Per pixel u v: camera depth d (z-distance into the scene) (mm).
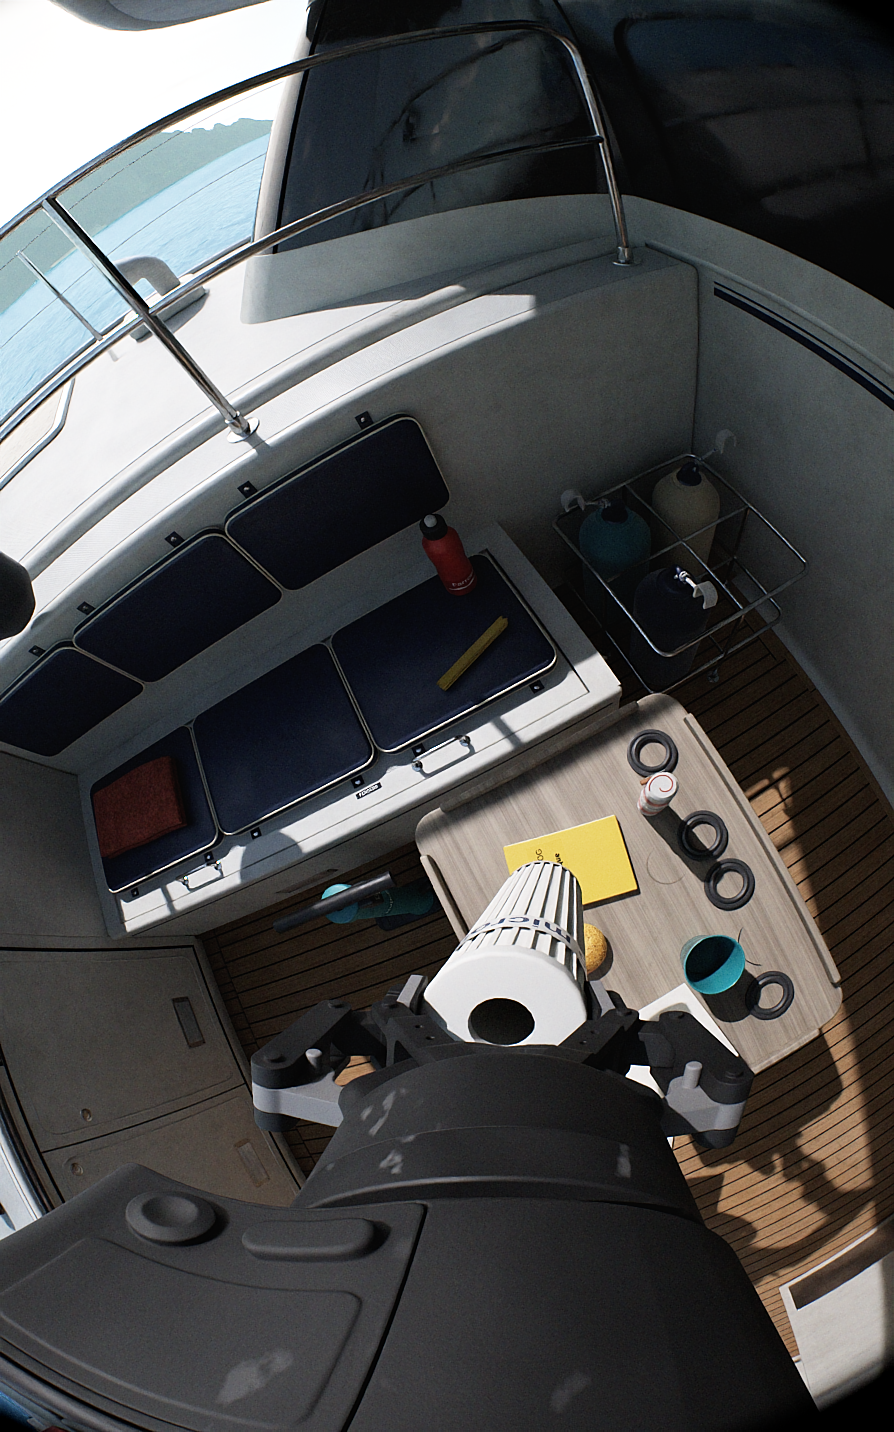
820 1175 684
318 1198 52
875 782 1081
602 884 648
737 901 582
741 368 843
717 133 345
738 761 1250
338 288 967
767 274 562
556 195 715
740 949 491
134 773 1228
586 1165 50
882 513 710
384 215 793
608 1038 126
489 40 346
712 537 1216
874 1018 845
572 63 360
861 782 1095
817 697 1222
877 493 695
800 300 545
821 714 1200
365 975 1373
